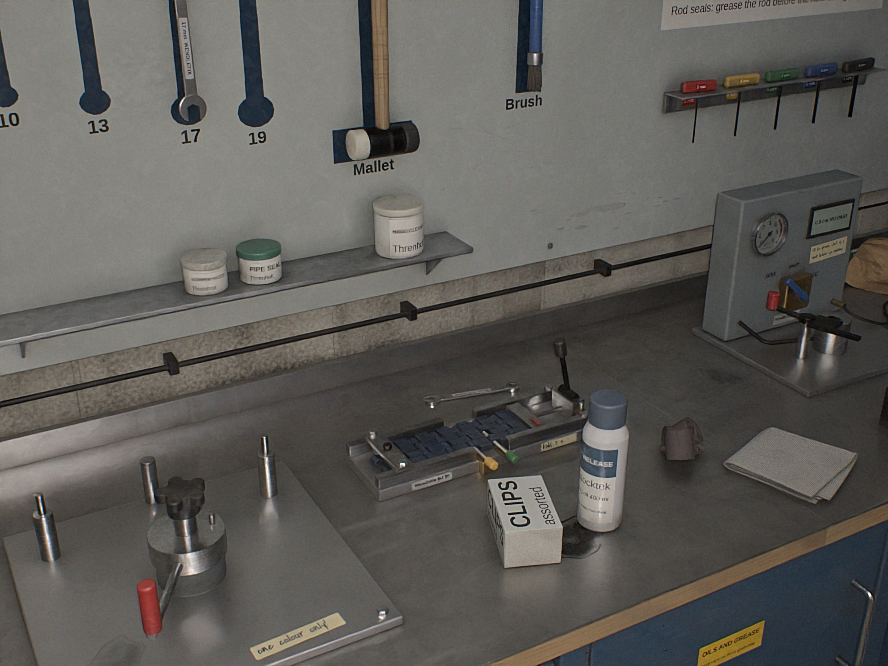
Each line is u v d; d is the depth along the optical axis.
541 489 1.483
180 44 1.503
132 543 1.445
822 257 2.075
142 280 1.634
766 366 1.938
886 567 1.696
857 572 1.665
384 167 1.769
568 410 1.740
